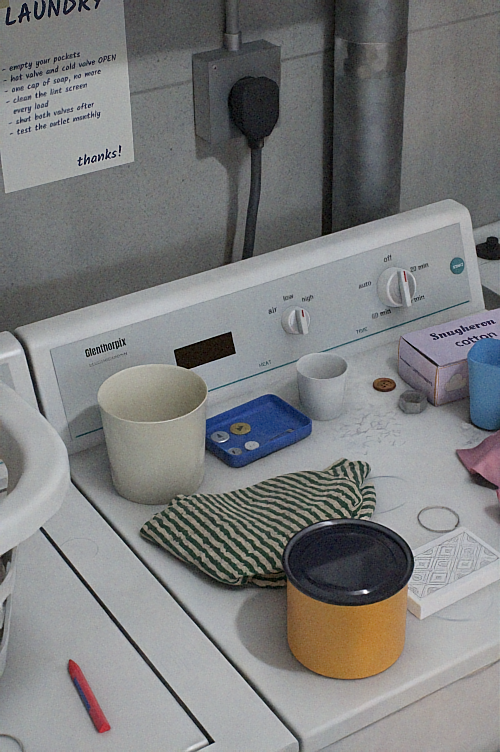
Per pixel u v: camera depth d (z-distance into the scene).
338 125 1.903
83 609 1.367
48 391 1.583
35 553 1.446
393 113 1.876
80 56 1.693
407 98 2.022
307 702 1.251
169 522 1.449
